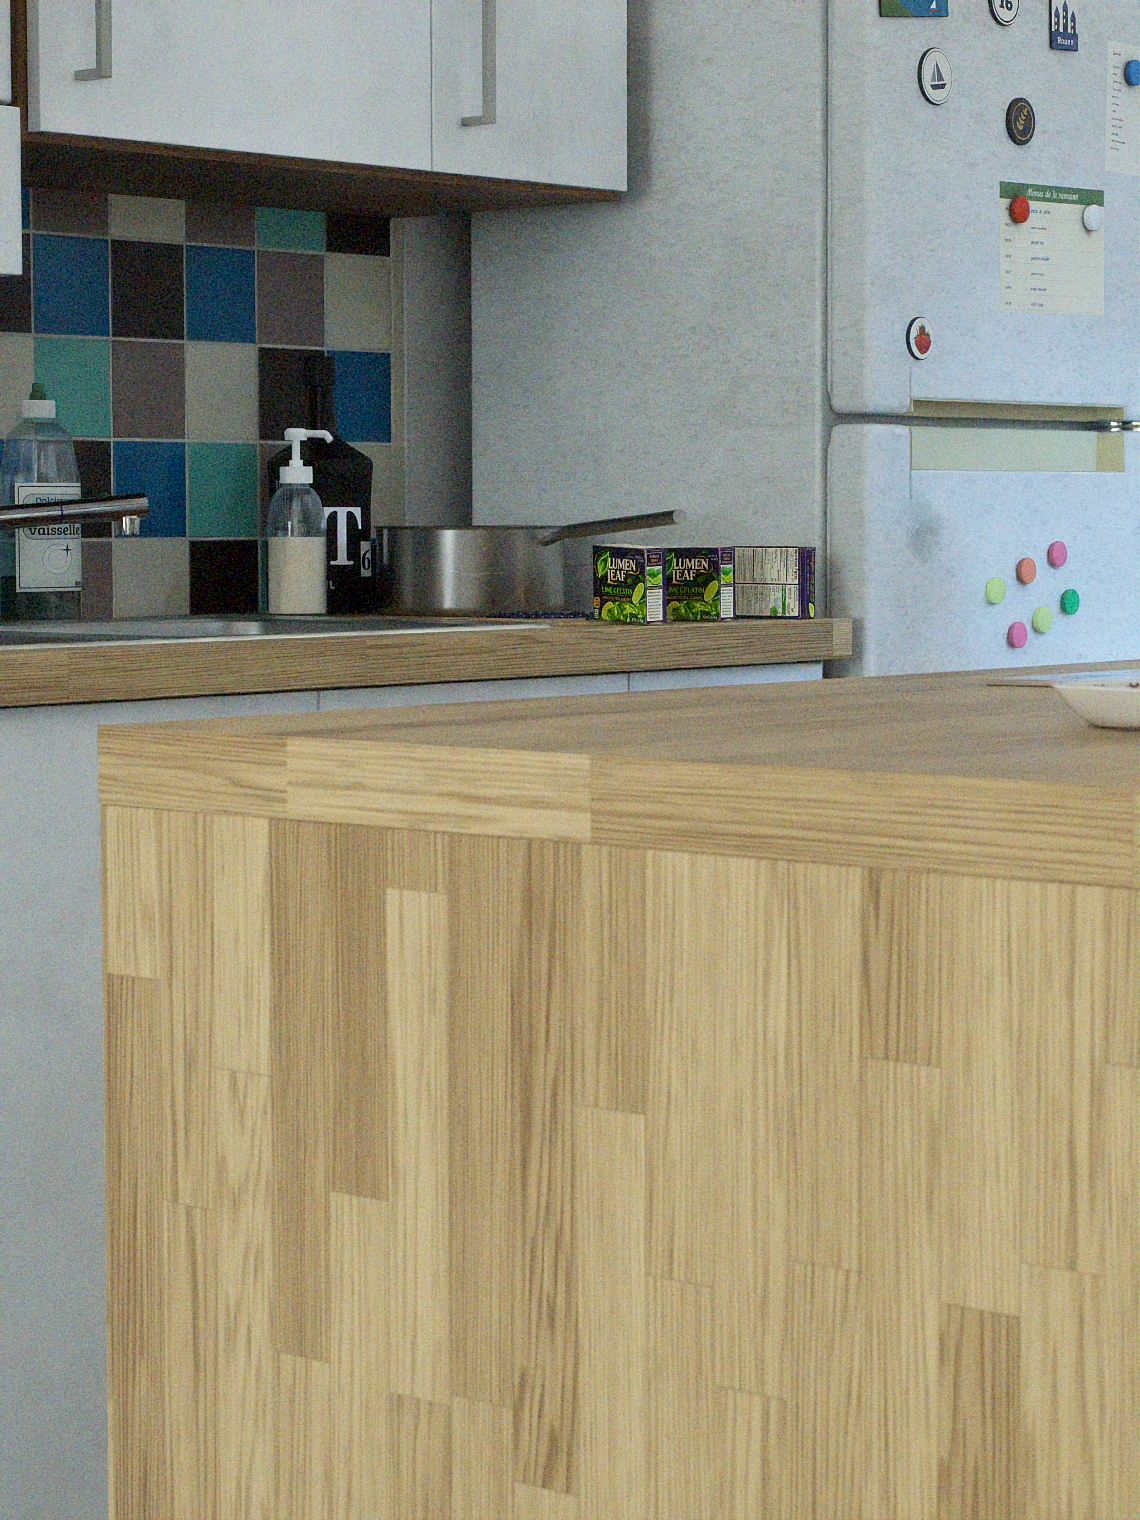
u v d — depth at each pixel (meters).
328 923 1.669
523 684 3.133
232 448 3.660
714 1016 1.513
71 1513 2.772
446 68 3.382
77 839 2.746
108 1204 1.787
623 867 1.543
